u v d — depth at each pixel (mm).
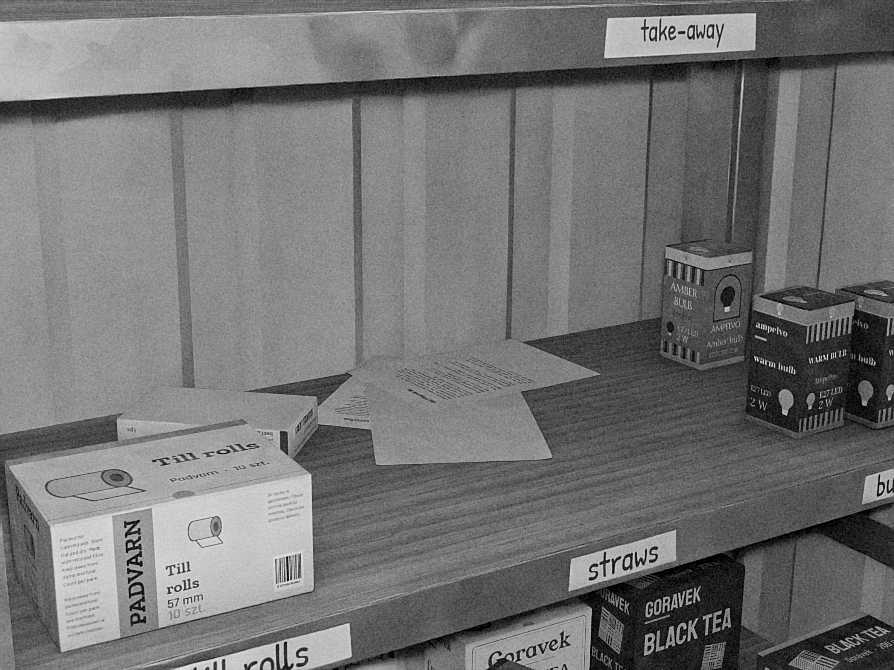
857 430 1227
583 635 1393
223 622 882
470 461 1148
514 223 1527
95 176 1248
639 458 1159
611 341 1486
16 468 905
